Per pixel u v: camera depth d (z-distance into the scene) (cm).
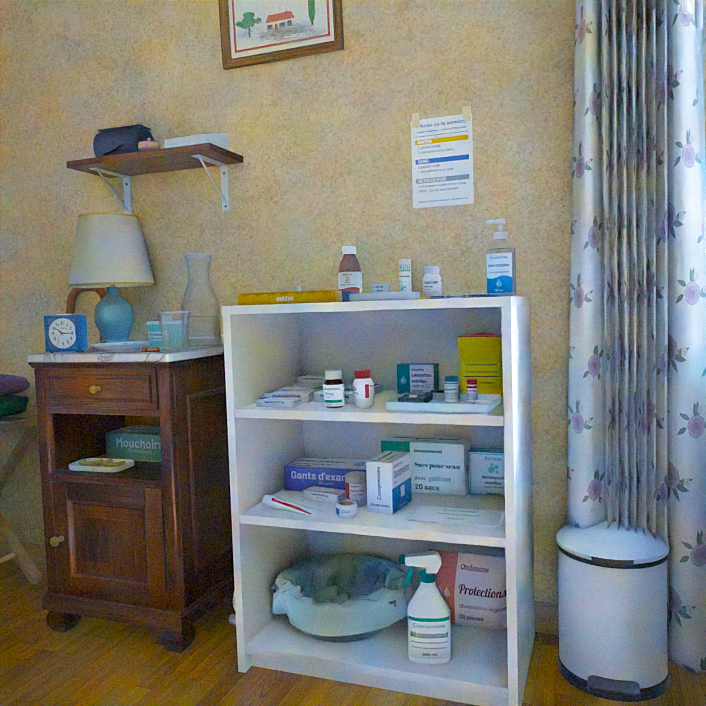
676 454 133.2
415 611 136.1
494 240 157.8
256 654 145.3
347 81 167.4
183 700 136.6
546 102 151.7
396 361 165.5
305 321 173.3
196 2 180.4
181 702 135.9
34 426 197.6
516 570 125.1
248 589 147.8
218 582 169.5
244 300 142.5
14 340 210.6
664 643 133.7
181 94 183.9
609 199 135.5
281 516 142.4
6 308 210.8
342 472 157.7
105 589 161.0
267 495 148.4
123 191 192.7
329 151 170.3
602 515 141.6
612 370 139.1
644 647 130.7
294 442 170.8
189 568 157.5
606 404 135.1
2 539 200.4
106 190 194.7
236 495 143.8
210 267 184.6
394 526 133.7
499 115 155.4
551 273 153.9
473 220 159.1
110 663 151.9
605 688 128.5
